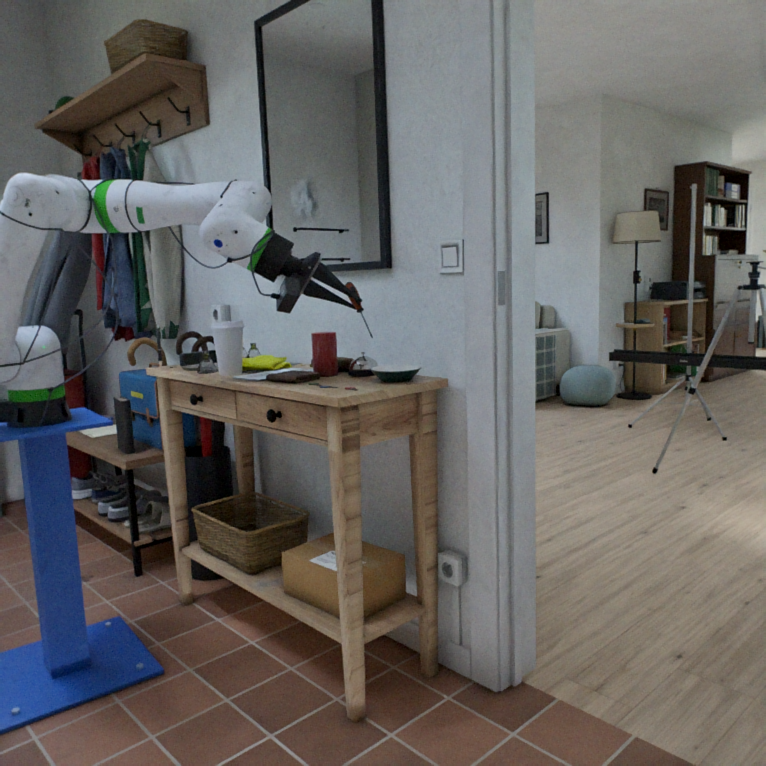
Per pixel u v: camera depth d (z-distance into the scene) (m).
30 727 1.660
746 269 6.846
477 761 1.487
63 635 1.848
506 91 1.547
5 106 3.342
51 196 1.492
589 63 4.716
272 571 2.037
